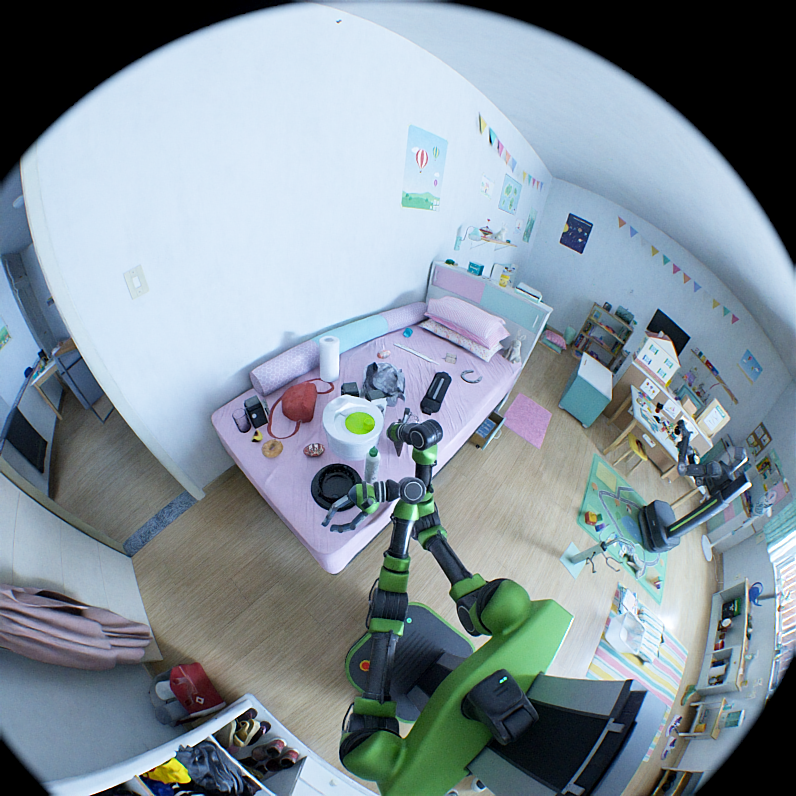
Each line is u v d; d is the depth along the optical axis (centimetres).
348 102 38.4
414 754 26.3
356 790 54.2
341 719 85.1
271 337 120.3
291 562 131.6
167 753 22.2
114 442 165.8
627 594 114.0
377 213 104.7
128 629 72.4
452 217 141.2
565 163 105.9
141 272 51.8
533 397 230.7
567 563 135.3
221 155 37.8
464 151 90.5
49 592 36.6
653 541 127.1
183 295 72.0
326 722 83.4
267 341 120.1
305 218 83.8
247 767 53.5
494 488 166.7
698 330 140.3
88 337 48.5
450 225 147.0
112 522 126.3
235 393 125.2
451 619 118.5
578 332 321.4
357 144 62.3
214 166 40.2
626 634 99.5
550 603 43.0
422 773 23.1
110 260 39.2
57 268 23.2
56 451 151.3
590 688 20.3
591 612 114.6
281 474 98.5
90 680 36.5
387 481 70.3
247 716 73.9
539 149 102.6
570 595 123.0
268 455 100.5
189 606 108.6
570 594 123.4
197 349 92.8
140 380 78.2
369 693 46.3
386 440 111.7
